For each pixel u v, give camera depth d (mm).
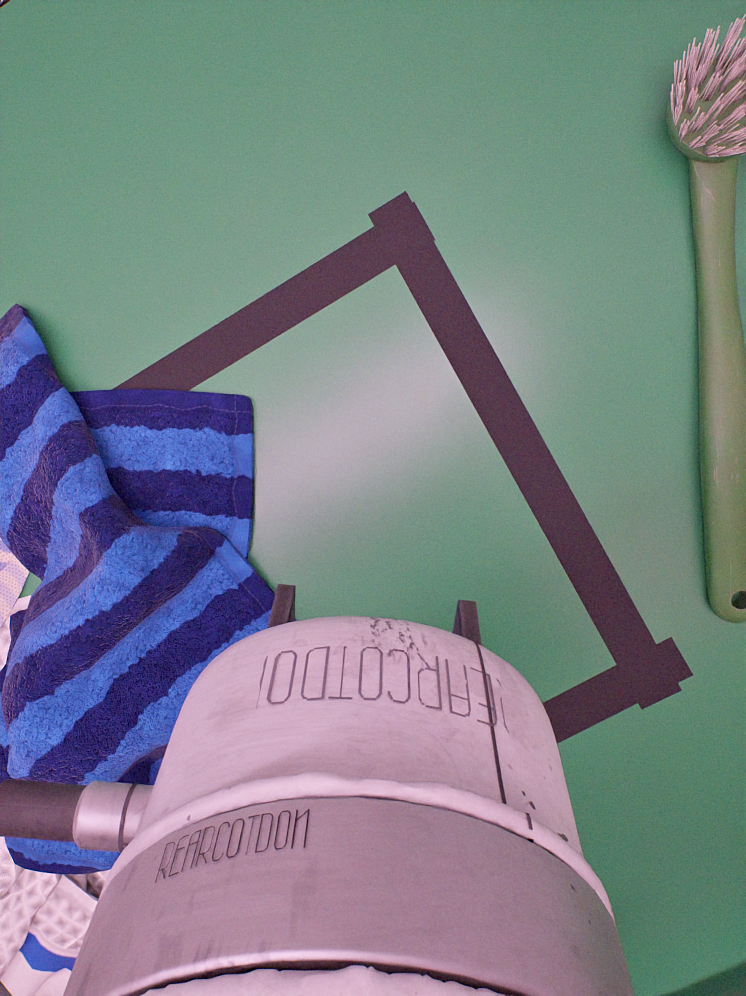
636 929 371
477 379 362
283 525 380
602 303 353
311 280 369
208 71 368
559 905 90
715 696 359
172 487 381
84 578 352
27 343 368
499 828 94
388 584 375
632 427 355
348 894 81
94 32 374
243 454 375
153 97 373
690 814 364
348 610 379
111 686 357
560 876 94
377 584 376
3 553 397
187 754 124
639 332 352
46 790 129
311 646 136
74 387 389
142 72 373
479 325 360
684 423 352
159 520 383
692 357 349
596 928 94
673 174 345
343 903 80
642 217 348
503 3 349
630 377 353
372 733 118
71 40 376
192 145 372
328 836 88
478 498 366
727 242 333
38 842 371
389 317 366
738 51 312
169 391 378
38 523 368
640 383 353
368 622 144
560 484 361
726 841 363
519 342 359
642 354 352
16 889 380
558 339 356
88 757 345
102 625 343
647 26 342
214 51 367
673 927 369
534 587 366
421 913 80
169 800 116
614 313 352
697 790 363
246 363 376
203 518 380
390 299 365
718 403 333
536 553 365
